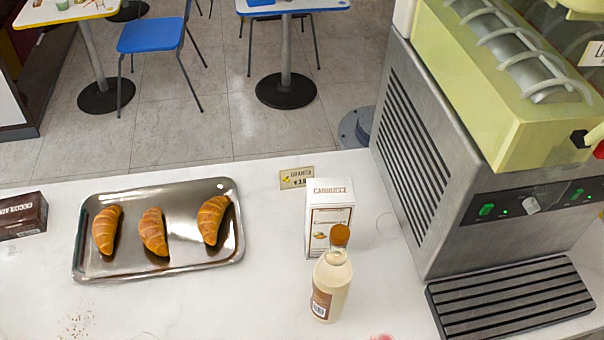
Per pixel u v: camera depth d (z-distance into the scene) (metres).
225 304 0.886
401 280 0.935
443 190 0.750
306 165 1.159
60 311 0.852
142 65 3.054
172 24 2.582
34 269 0.915
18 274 0.903
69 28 3.156
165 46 2.407
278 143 2.534
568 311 0.845
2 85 2.201
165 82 2.915
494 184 0.672
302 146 2.522
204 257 0.956
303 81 2.905
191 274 0.930
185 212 1.038
